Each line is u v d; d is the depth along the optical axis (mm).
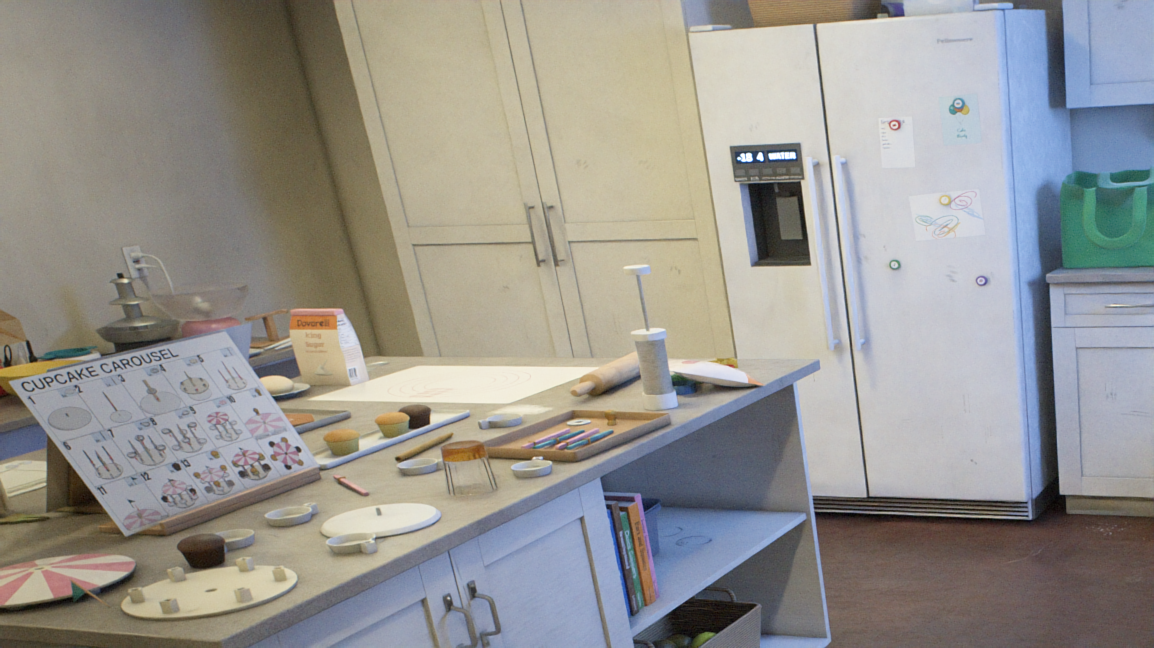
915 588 4277
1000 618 4005
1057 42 4579
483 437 2825
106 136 4886
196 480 2414
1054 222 4712
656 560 3231
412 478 2556
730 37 4321
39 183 4681
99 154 4867
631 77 4615
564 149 4798
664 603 2962
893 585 4314
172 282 5162
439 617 2259
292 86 5596
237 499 2425
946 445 4690
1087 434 4668
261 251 5514
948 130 4239
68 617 1959
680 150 4672
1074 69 4437
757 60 4325
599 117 4709
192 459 2422
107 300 4932
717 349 4942
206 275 5293
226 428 2498
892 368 4629
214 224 5309
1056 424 4678
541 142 4805
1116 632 3857
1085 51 4405
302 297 5715
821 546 4710
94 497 2505
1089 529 4704
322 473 2629
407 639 2209
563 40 4632
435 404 3152
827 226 4486
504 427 2898
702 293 4873
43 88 4672
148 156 5038
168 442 2395
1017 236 4385
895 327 4564
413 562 2157
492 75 4762
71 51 4751
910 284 4485
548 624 2538
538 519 2474
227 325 4963
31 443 4689
